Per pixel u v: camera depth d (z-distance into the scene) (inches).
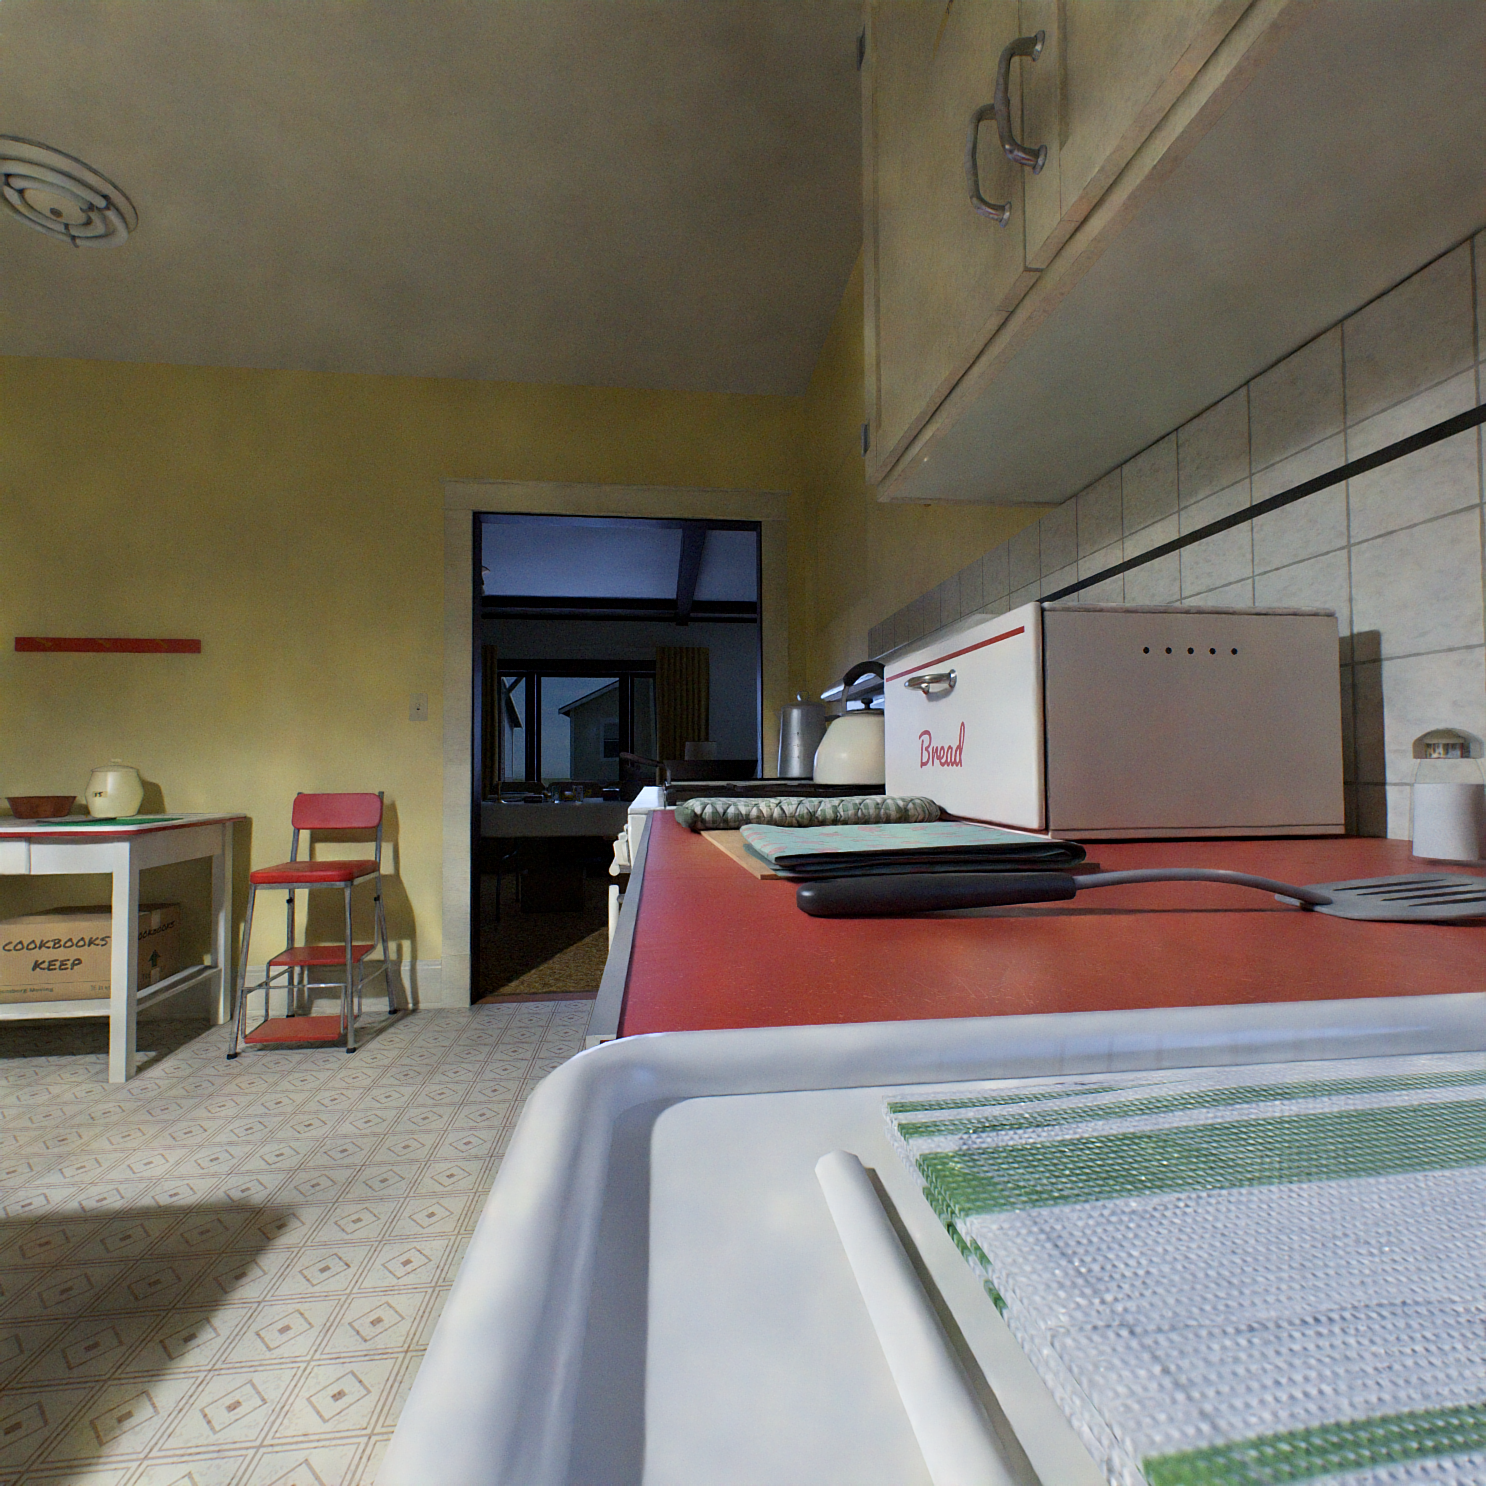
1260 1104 5.12
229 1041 102.37
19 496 111.97
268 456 116.32
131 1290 53.69
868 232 43.01
